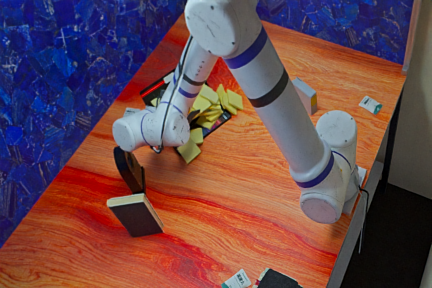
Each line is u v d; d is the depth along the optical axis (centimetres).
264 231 158.7
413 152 245.8
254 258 153.8
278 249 155.4
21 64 144.1
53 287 149.6
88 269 152.6
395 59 196.1
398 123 233.2
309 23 201.0
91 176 170.6
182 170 171.5
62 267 153.0
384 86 191.0
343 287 246.4
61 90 161.6
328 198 131.0
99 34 170.7
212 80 193.7
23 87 147.1
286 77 107.7
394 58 195.9
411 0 171.1
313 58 199.4
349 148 140.5
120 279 150.7
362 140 177.4
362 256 255.1
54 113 161.6
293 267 152.1
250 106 186.4
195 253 155.0
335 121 142.1
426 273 219.8
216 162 173.1
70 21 156.8
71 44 160.0
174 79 134.5
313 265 152.4
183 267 152.5
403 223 264.9
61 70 159.2
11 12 136.2
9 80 141.8
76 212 163.2
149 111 143.9
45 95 155.9
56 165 169.3
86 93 173.0
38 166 161.7
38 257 154.9
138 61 195.4
